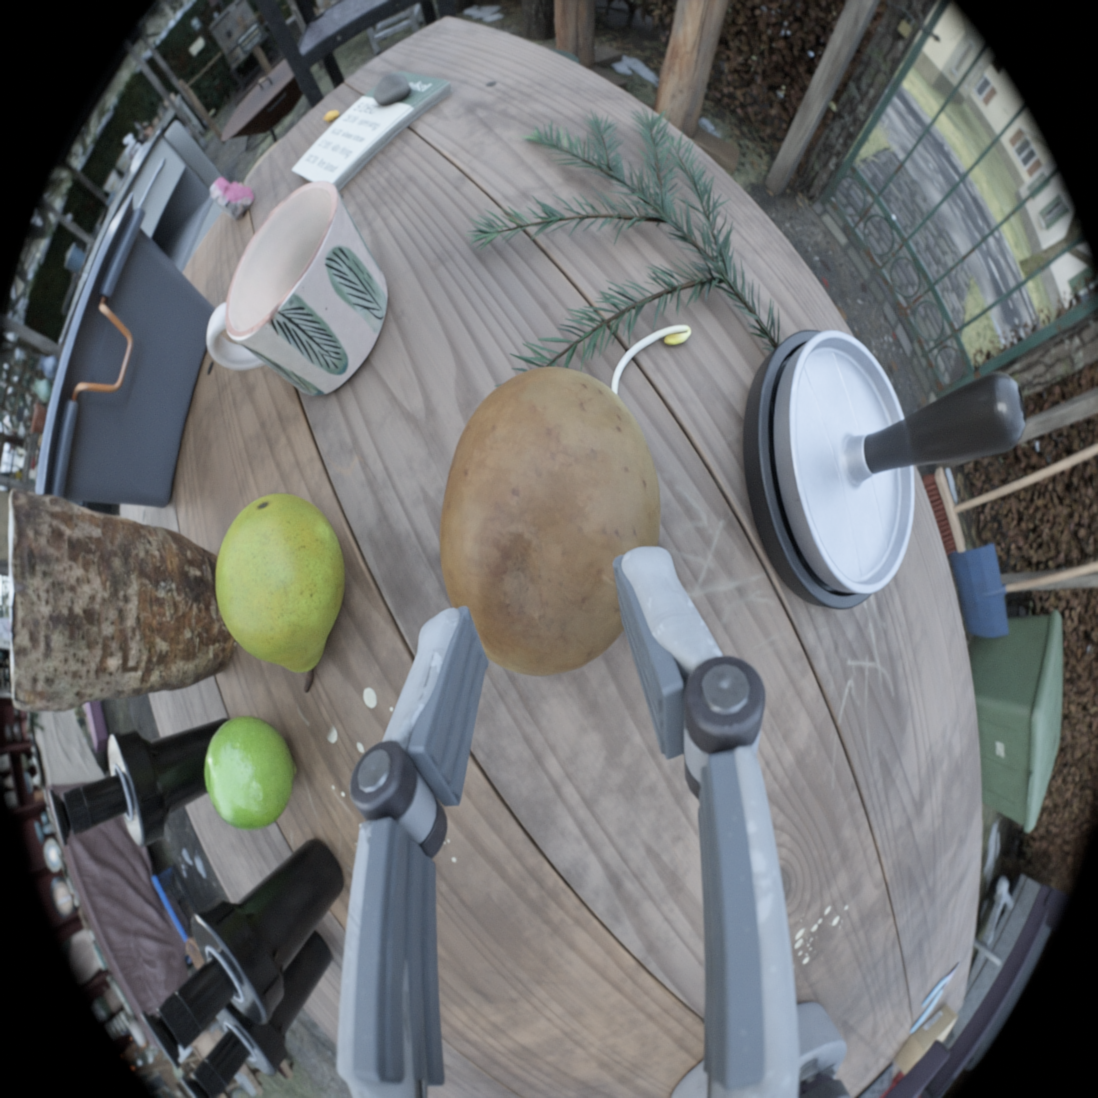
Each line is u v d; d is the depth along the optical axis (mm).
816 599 137
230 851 156
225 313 106
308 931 107
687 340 167
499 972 146
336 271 119
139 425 128
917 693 145
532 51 196
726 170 996
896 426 94
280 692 163
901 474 129
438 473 167
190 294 146
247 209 200
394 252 179
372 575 169
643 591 62
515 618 97
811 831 145
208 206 433
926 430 76
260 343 110
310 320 120
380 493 168
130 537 87
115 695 70
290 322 112
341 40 407
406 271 177
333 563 133
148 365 124
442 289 175
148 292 102
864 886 136
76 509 51
